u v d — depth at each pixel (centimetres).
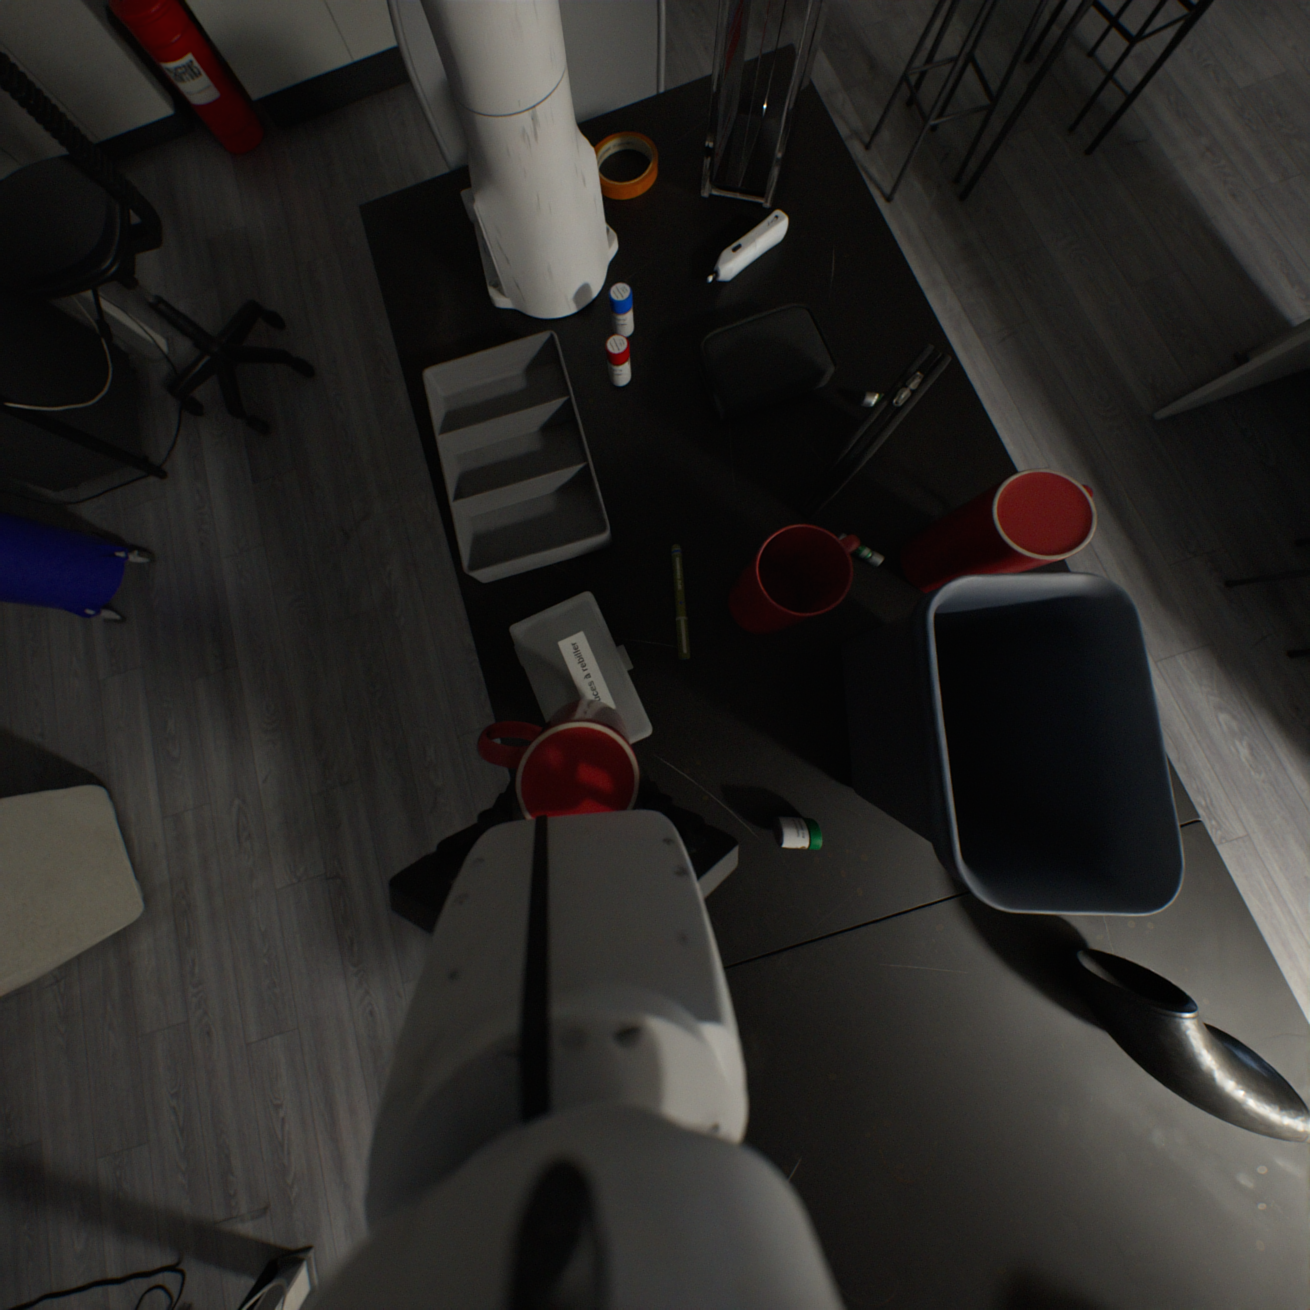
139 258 143.5
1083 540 25.1
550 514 38.1
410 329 42.5
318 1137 99.6
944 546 29.9
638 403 39.4
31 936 90.7
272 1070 102.5
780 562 33.6
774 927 32.1
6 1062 107.7
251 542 124.2
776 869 32.6
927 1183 29.0
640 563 37.1
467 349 41.7
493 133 28.5
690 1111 7.2
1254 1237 27.3
